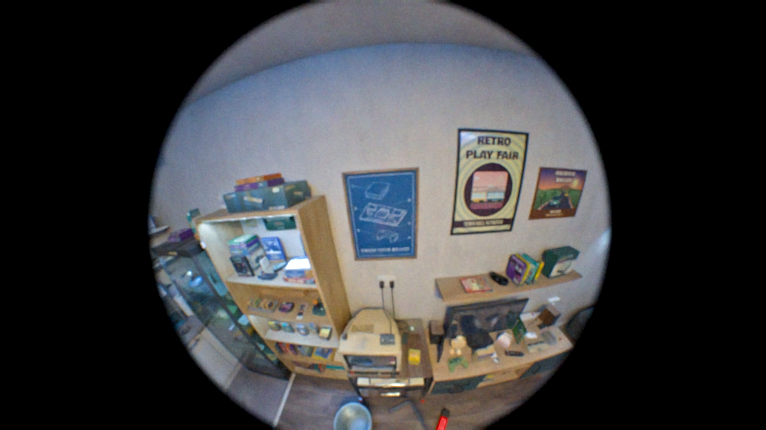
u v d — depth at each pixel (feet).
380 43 1.897
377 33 1.677
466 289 3.064
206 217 2.085
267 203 2.023
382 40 1.830
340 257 3.437
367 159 2.640
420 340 3.468
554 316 3.243
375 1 1.144
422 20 1.431
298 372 4.121
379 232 3.155
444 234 3.126
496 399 3.107
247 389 3.539
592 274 3.517
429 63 2.008
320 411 3.286
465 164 2.585
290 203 2.082
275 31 1.335
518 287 2.907
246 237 2.858
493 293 2.897
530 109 2.125
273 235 3.181
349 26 1.502
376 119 2.388
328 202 2.962
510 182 2.649
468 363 3.137
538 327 3.491
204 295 3.673
